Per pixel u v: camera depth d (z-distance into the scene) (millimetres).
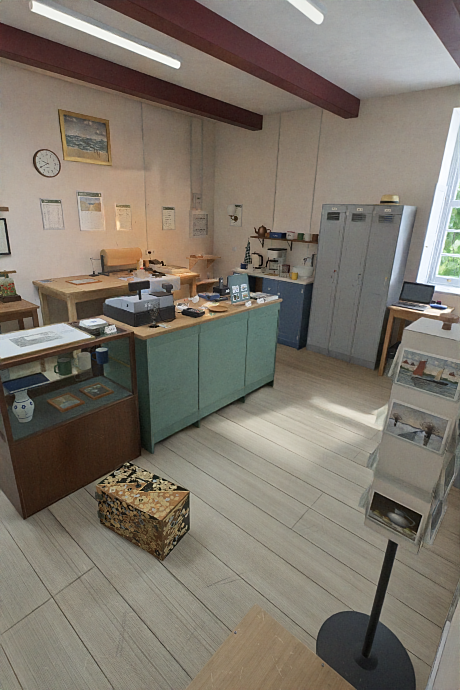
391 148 3979
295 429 3024
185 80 3656
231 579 1776
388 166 4040
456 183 4034
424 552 1958
